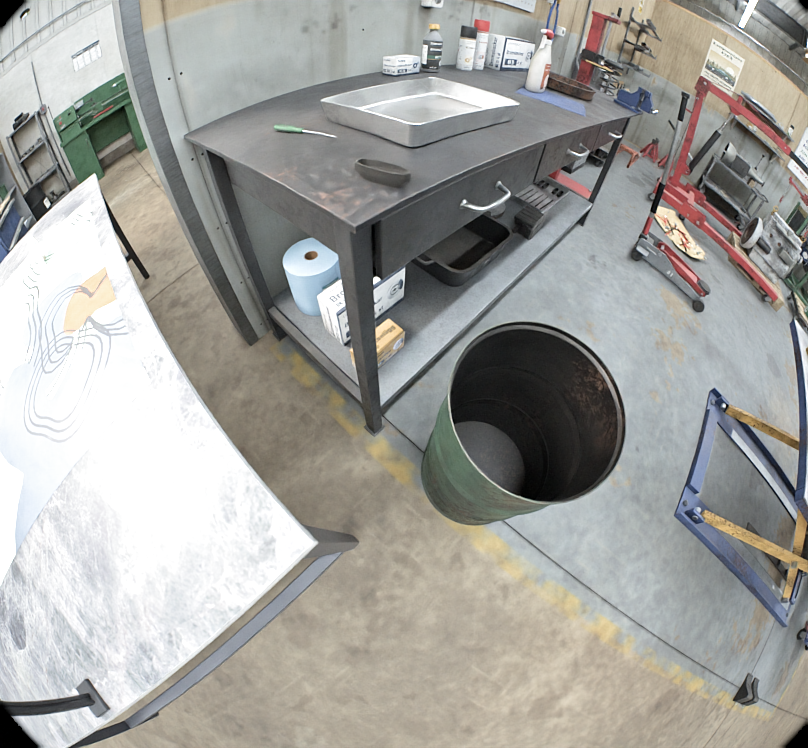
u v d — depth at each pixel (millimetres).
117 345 433
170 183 626
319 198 381
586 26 1235
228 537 318
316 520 996
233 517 331
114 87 1849
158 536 302
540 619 848
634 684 654
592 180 2341
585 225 1925
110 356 421
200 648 246
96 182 809
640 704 589
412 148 469
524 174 684
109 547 277
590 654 760
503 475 1102
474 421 1198
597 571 926
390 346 1030
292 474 1066
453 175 426
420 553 965
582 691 678
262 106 625
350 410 1199
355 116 476
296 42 574
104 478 324
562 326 1458
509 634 825
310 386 1236
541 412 925
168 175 605
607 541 982
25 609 150
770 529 910
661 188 1435
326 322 1081
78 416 360
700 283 1587
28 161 1418
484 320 1440
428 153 462
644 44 1553
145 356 428
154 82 393
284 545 323
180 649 231
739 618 695
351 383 1042
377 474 1089
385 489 1065
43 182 1838
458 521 1006
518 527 1016
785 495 986
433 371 1299
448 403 579
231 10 373
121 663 188
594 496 1071
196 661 665
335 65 719
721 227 2474
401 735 613
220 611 270
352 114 476
